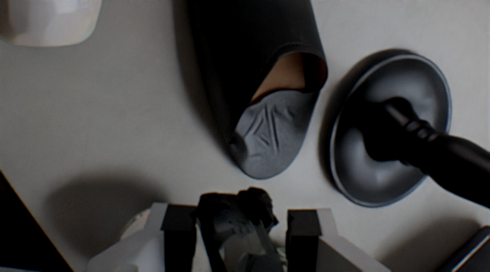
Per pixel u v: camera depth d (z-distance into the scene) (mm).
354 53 430
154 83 348
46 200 323
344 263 124
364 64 437
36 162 316
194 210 145
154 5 341
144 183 355
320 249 133
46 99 315
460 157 364
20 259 1184
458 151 369
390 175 471
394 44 451
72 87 322
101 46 327
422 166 398
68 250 334
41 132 316
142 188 355
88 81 326
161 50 347
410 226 502
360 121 443
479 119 530
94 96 329
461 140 380
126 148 345
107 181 342
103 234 345
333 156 422
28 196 317
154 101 350
